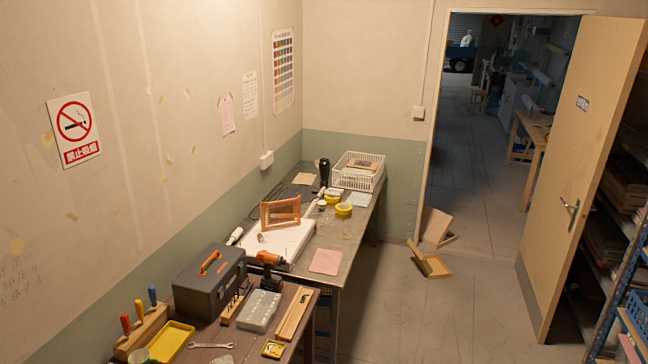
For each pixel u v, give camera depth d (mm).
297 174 3313
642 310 2003
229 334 1715
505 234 3908
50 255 1271
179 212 1919
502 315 2889
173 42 1704
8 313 1164
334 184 3086
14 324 1186
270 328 1750
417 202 3483
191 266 1868
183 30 1757
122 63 1448
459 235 3881
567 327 2790
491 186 4936
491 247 3696
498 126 7374
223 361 1531
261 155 2766
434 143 6424
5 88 1068
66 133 1264
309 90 3391
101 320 1524
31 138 1157
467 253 3602
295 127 3370
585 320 2650
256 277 2071
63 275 1329
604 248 2490
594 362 2368
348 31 3102
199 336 1702
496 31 10456
